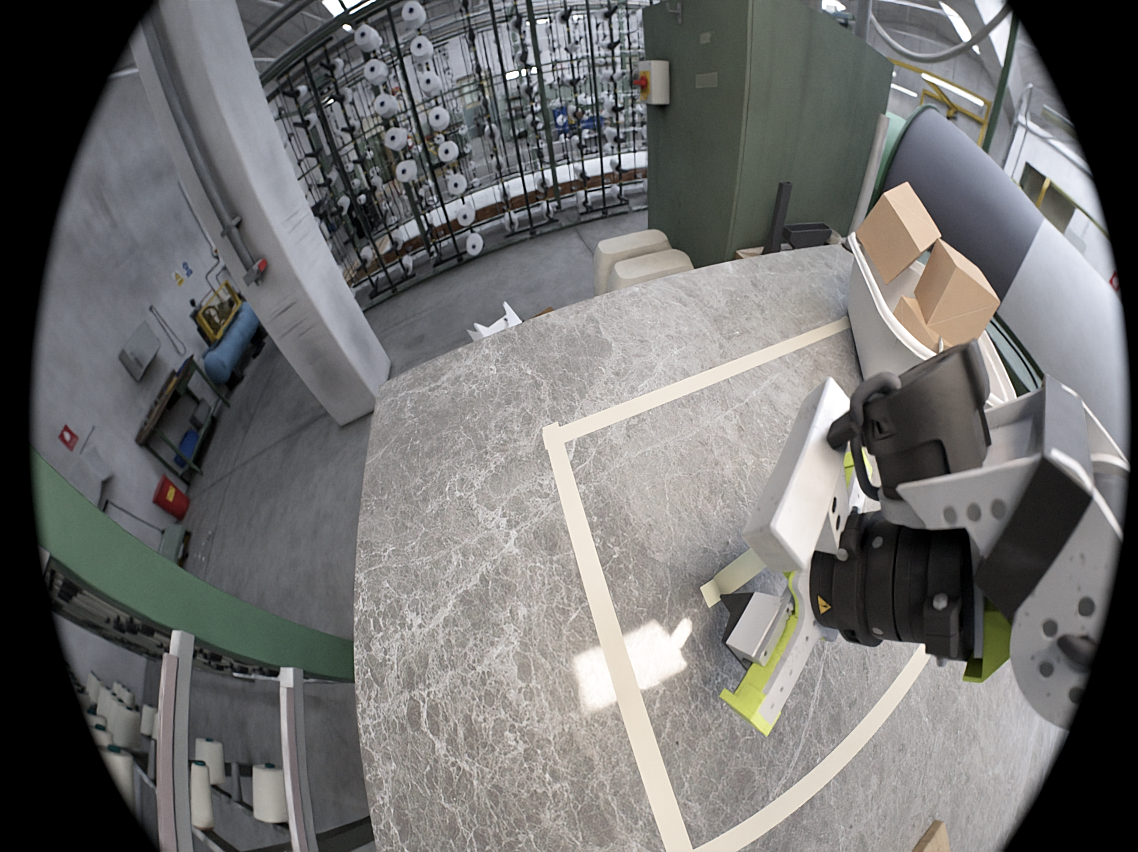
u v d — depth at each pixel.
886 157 1.050
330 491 1.494
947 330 0.233
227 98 0.399
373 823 0.142
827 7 1.435
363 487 0.366
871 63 0.369
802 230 0.730
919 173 0.821
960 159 0.556
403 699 0.221
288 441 1.812
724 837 0.130
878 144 0.501
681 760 0.178
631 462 0.339
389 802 0.159
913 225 0.245
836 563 0.116
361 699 0.217
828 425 0.117
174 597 0.175
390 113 1.570
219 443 2.066
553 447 0.363
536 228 2.976
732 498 0.298
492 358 0.467
